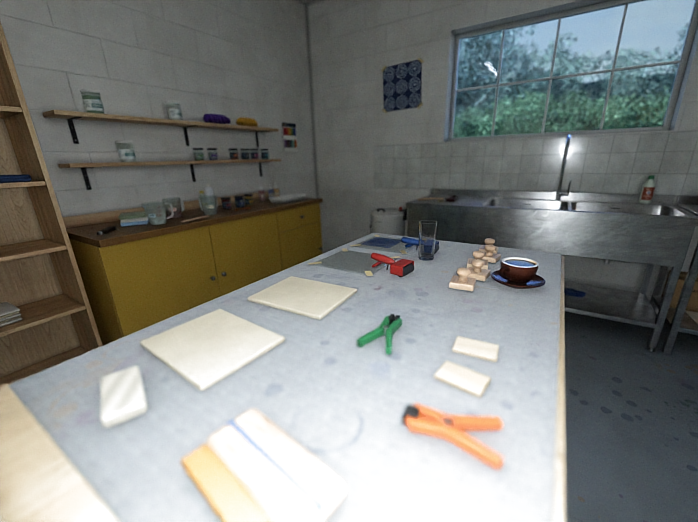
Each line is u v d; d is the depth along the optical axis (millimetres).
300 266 1217
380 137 3344
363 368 618
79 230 1899
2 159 1707
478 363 623
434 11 2758
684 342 2191
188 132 2532
